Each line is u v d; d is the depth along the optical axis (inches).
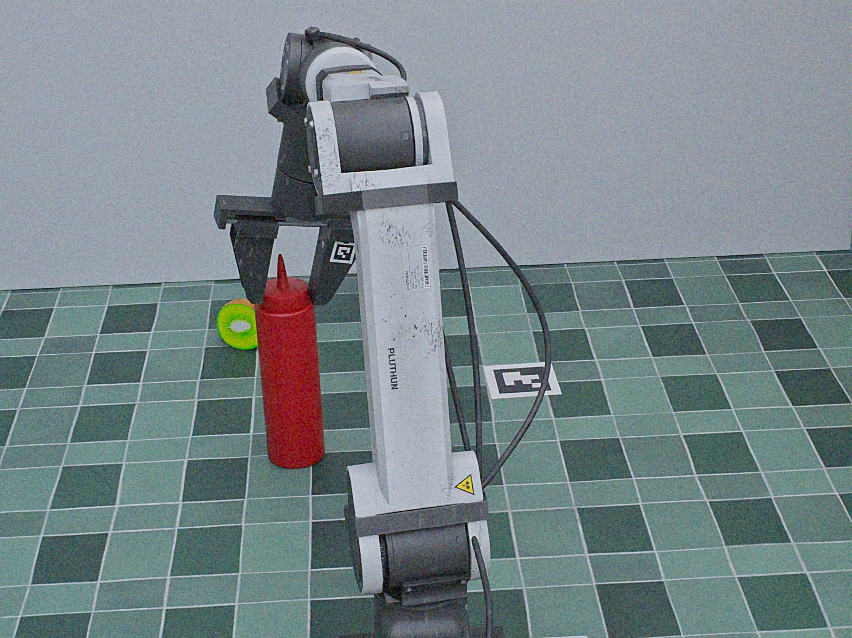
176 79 72.41
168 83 72.47
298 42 53.71
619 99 73.89
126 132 73.35
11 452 63.04
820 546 55.85
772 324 70.95
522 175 75.22
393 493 45.04
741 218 76.73
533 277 75.97
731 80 73.78
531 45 72.59
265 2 71.14
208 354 69.93
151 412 65.54
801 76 73.87
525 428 47.78
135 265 76.15
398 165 44.90
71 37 71.36
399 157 44.75
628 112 74.18
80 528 58.15
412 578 45.41
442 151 44.62
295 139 55.01
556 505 58.60
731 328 70.72
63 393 67.18
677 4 72.14
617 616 52.66
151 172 74.22
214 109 73.10
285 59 54.49
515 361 68.56
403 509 45.12
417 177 44.29
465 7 71.70
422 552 45.10
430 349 44.34
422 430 44.79
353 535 45.03
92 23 71.14
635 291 74.31
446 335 70.90
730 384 66.25
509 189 75.49
